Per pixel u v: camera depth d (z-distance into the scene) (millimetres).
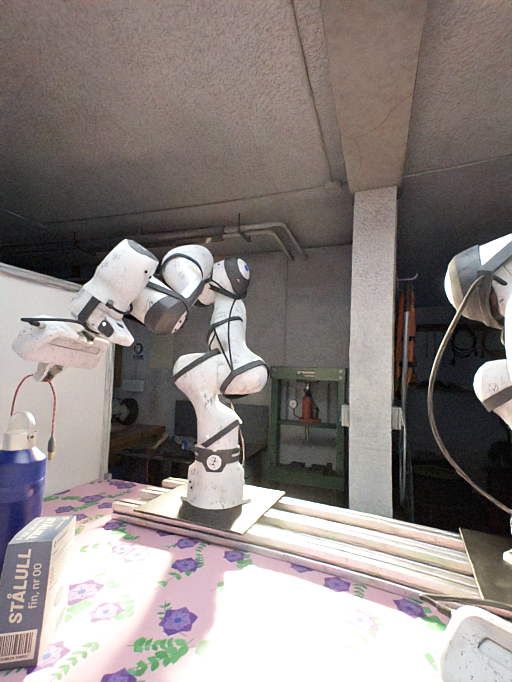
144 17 933
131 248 694
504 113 1230
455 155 1432
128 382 2865
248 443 2492
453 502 3254
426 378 4518
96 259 2896
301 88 1112
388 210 1437
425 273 3016
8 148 1496
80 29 978
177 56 1025
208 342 1076
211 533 859
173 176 1608
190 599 654
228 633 579
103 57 1047
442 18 927
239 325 1078
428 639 594
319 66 1040
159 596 662
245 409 2528
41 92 1191
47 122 1323
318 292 2418
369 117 1070
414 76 940
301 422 2105
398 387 2010
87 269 3109
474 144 1373
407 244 2356
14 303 1034
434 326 4498
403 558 789
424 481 3341
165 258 981
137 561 771
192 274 939
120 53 1031
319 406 2380
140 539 864
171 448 2283
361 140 1167
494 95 1156
